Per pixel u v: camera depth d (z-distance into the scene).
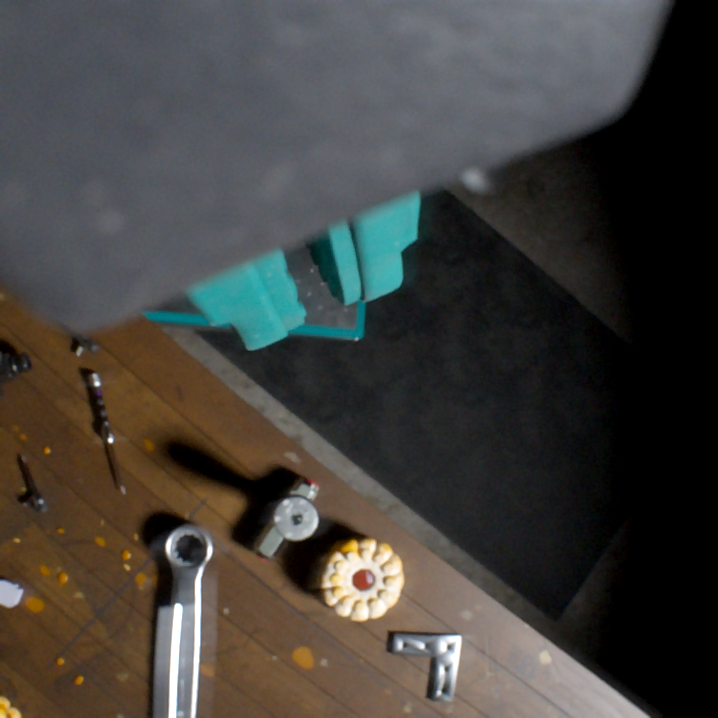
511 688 0.480
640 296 1.553
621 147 1.632
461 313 1.467
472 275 1.488
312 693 0.458
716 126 1.706
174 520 0.468
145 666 0.444
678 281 1.567
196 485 0.476
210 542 0.458
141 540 0.462
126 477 0.469
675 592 1.421
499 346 1.465
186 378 0.490
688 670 1.390
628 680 1.364
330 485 0.491
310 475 0.490
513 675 0.483
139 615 0.451
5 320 0.476
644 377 1.509
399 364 1.421
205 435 0.485
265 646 0.460
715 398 1.534
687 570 1.436
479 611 0.489
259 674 0.455
